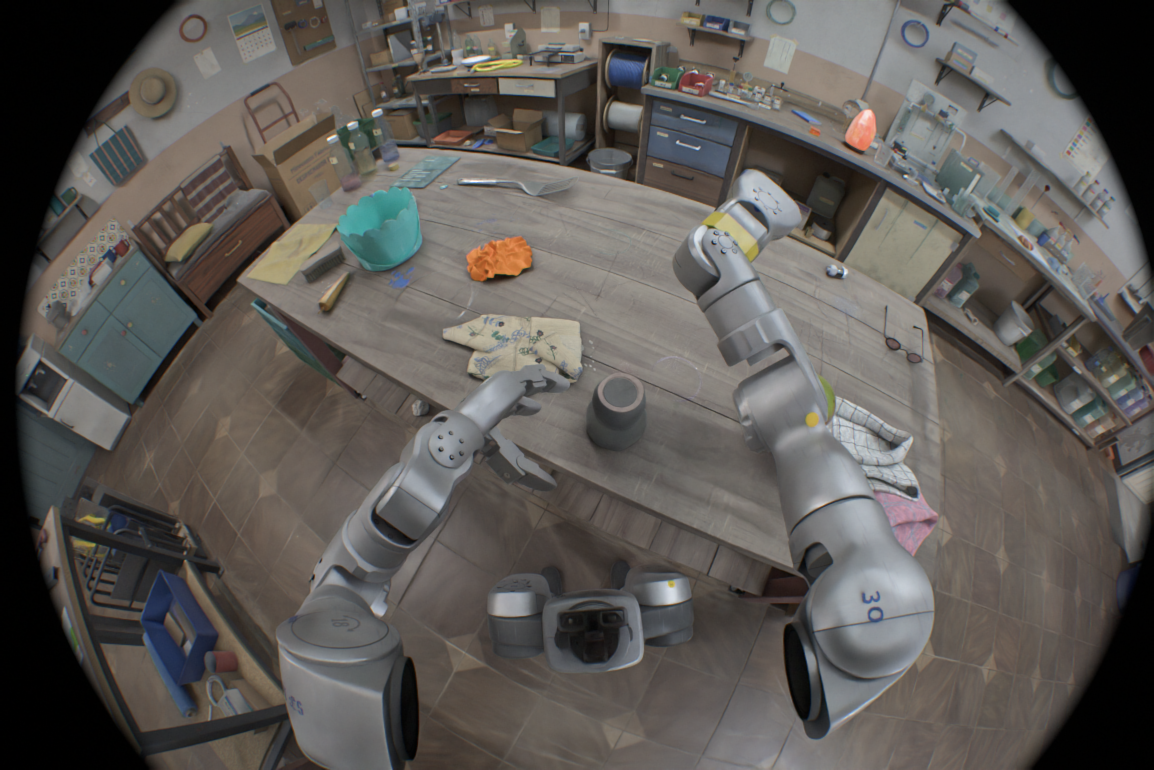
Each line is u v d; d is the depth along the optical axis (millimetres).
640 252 769
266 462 1271
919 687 828
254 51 1219
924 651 903
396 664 133
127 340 1144
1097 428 1158
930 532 467
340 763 91
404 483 243
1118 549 839
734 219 286
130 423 1302
